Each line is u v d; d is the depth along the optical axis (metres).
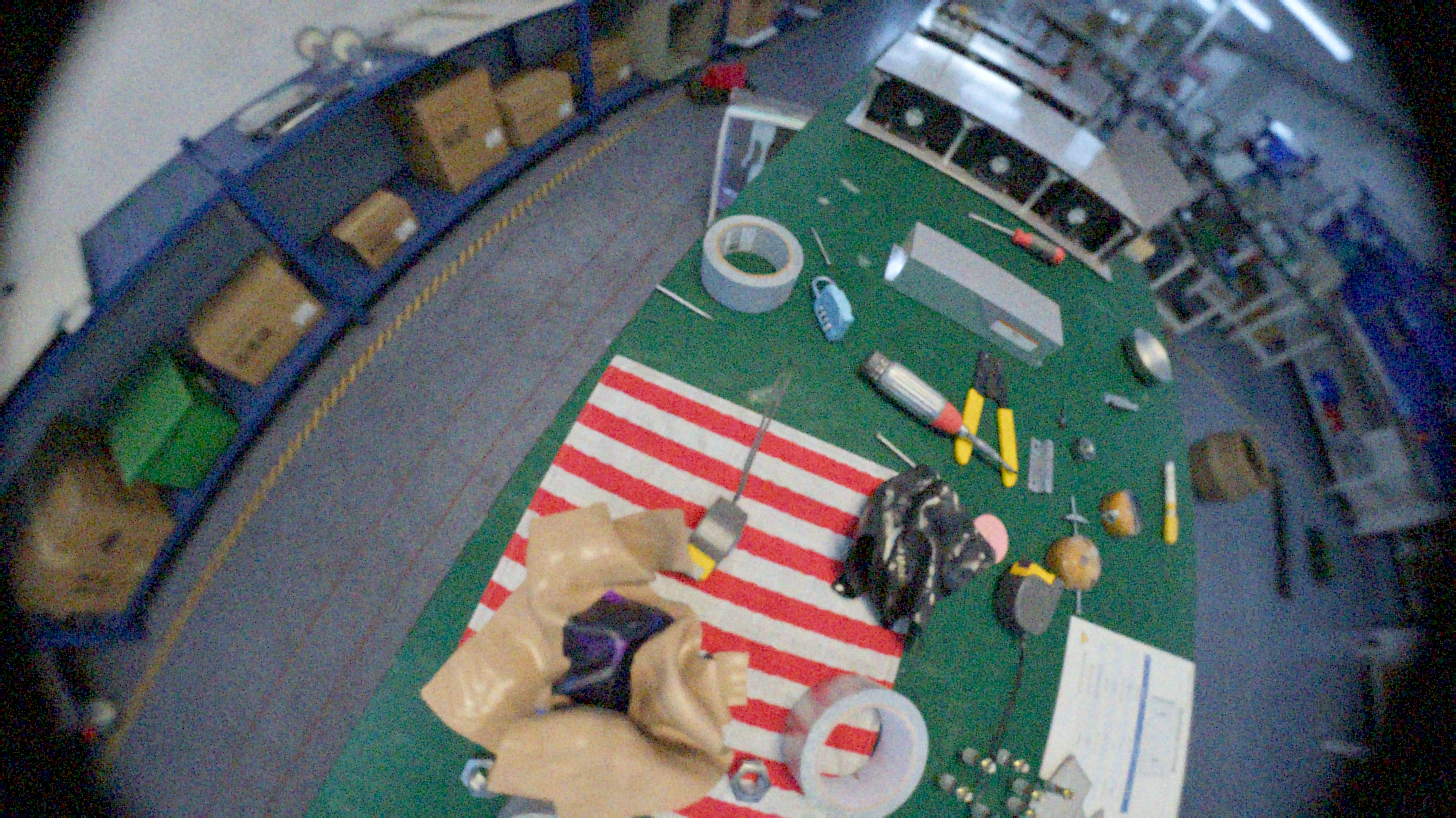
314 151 1.034
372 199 1.112
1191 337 2.016
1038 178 0.586
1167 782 0.223
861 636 0.289
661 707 0.203
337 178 1.181
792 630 0.286
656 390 0.362
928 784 0.235
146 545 0.569
